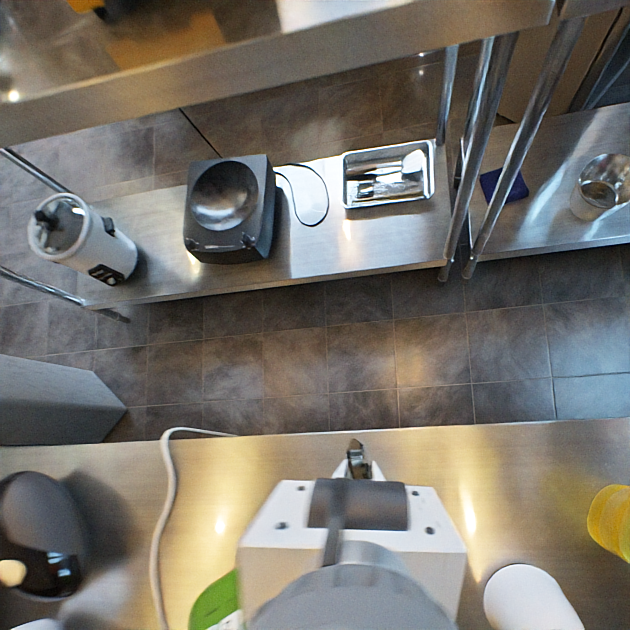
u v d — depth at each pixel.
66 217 0.880
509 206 0.912
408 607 0.078
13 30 0.442
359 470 0.276
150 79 0.410
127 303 1.114
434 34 0.378
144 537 0.329
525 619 0.217
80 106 0.439
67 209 0.884
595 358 1.018
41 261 1.424
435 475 0.290
